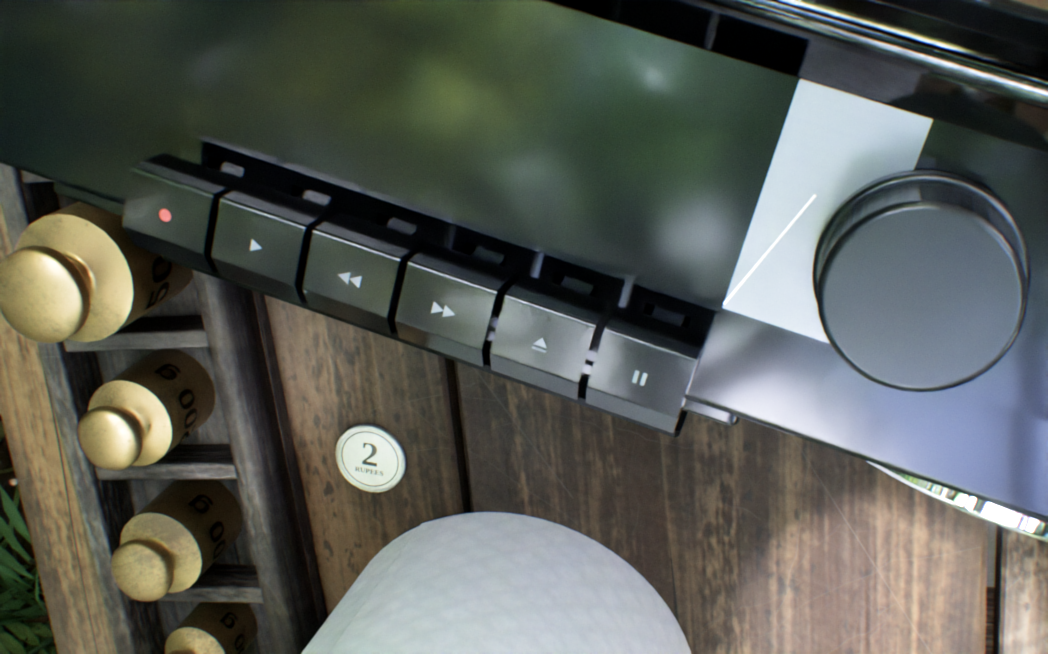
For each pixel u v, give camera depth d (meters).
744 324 0.247
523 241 0.246
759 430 0.389
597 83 0.232
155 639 0.457
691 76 0.228
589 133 0.236
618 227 0.240
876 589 0.397
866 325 0.217
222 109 0.252
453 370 0.418
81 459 0.424
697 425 0.394
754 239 0.234
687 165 0.233
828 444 0.251
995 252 0.208
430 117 0.242
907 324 0.215
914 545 0.389
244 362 0.401
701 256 0.238
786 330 0.239
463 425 0.414
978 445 0.243
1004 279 0.209
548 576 0.389
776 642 0.412
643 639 0.392
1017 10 0.211
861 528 0.392
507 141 0.240
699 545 0.407
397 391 0.416
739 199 0.233
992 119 0.177
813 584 0.402
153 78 0.254
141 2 0.249
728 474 0.397
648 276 0.242
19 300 0.360
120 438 0.386
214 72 0.250
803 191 0.229
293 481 0.430
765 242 0.234
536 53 0.233
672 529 0.408
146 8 0.249
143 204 0.246
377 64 0.241
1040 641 0.390
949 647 0.398
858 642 0.405
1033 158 0.218
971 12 0.213
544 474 0.413
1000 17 0.212
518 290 0.237
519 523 0.414
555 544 0.406
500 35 0.234
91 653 0.486
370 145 0.247
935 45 0.169
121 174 0.269
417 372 0.412
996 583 0.405
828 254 0.216
